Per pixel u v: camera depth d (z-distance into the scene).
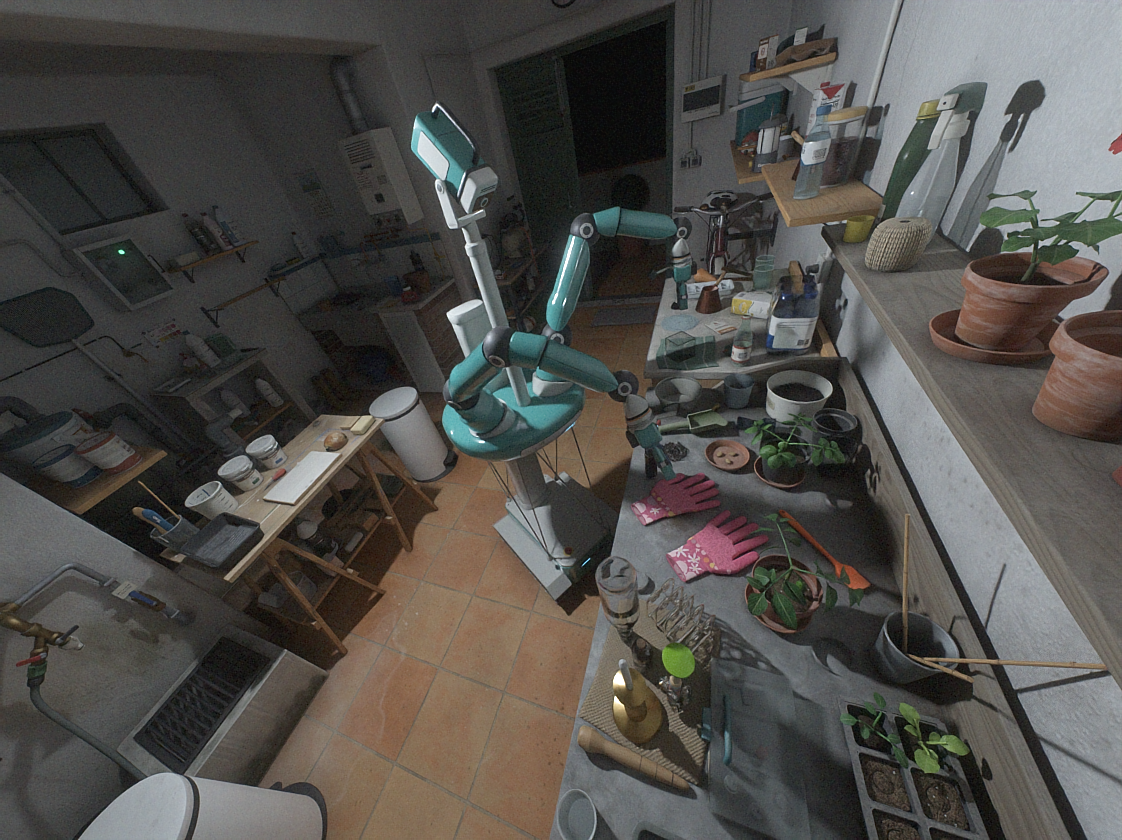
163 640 1.431
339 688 1.604
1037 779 0.430
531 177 3.654
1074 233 0.329
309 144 2.765
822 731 0.585
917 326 0.505
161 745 1.347
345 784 1.346
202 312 2.655
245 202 2.863
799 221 0.963
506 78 3.184
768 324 1.304
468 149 0.809
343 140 2.453
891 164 0.927
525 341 0.779
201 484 2.076
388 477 2.134
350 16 2.002
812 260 1.546
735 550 0.820
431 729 1.418
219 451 2.699
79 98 2.082
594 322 3.784
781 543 0.824
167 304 2.477
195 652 1.528
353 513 1.968
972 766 0.509
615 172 4.876
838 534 0.813
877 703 0.538
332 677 1.646
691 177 3.066
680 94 2.755
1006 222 0.354
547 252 3.827
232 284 2.816
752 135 2.077
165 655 1.439
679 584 0.803
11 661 1.108
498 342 0.786
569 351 0.780
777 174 1.364
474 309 1.215
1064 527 0.283
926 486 0.709
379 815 1.262
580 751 0.628
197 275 2.618
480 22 2.849
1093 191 0.436
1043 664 0.431
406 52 2.382
